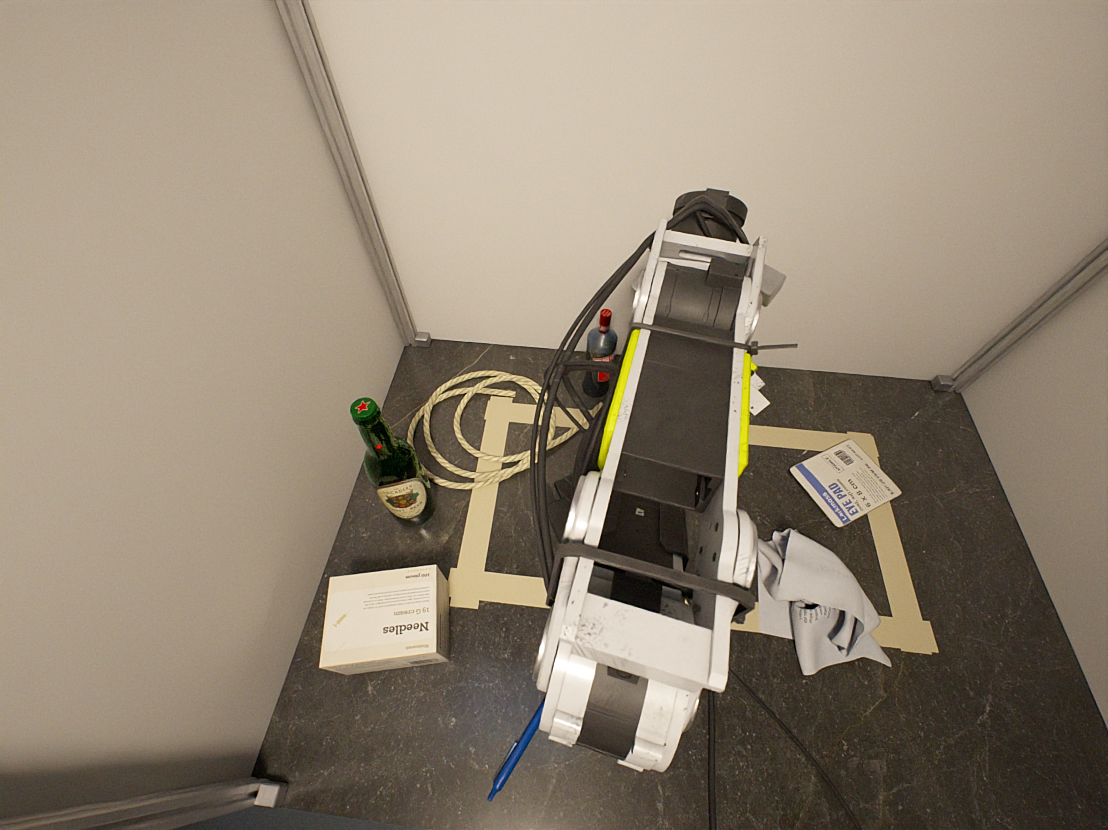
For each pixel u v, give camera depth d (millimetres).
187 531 359
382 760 470
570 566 217
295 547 506
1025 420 606
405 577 493
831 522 605
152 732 343
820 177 491
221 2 344
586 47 419
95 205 270
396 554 582
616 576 251
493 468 645
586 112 463
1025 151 449
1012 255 540
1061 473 555
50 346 254
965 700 499
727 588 192
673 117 459
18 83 229
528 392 714
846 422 686
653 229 562
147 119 297
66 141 252
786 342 693
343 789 458
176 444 342
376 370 666
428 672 512
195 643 377
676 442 243
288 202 441
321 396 530
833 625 518
